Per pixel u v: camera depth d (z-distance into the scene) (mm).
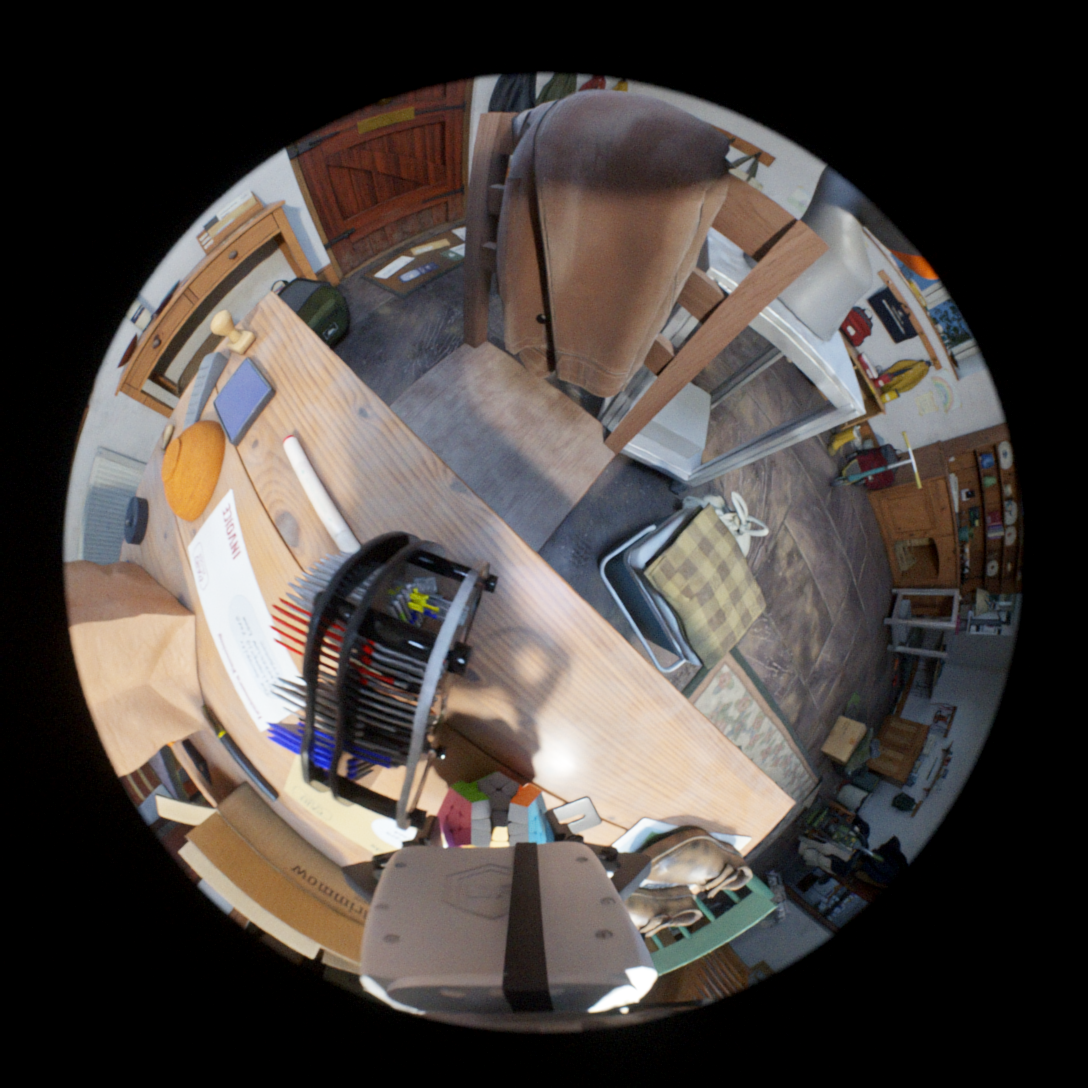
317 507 176
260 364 179
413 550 120
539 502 511
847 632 1209
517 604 206
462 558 203
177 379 396
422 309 954
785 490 1145
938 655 659
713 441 1091
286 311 183
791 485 1157
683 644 671
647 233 129
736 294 167
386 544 123
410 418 488
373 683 99
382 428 199
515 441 511
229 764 144
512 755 199
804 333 252
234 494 174
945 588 726
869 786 982
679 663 765
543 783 200
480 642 201
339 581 88
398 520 198
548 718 204
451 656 90
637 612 873
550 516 512
